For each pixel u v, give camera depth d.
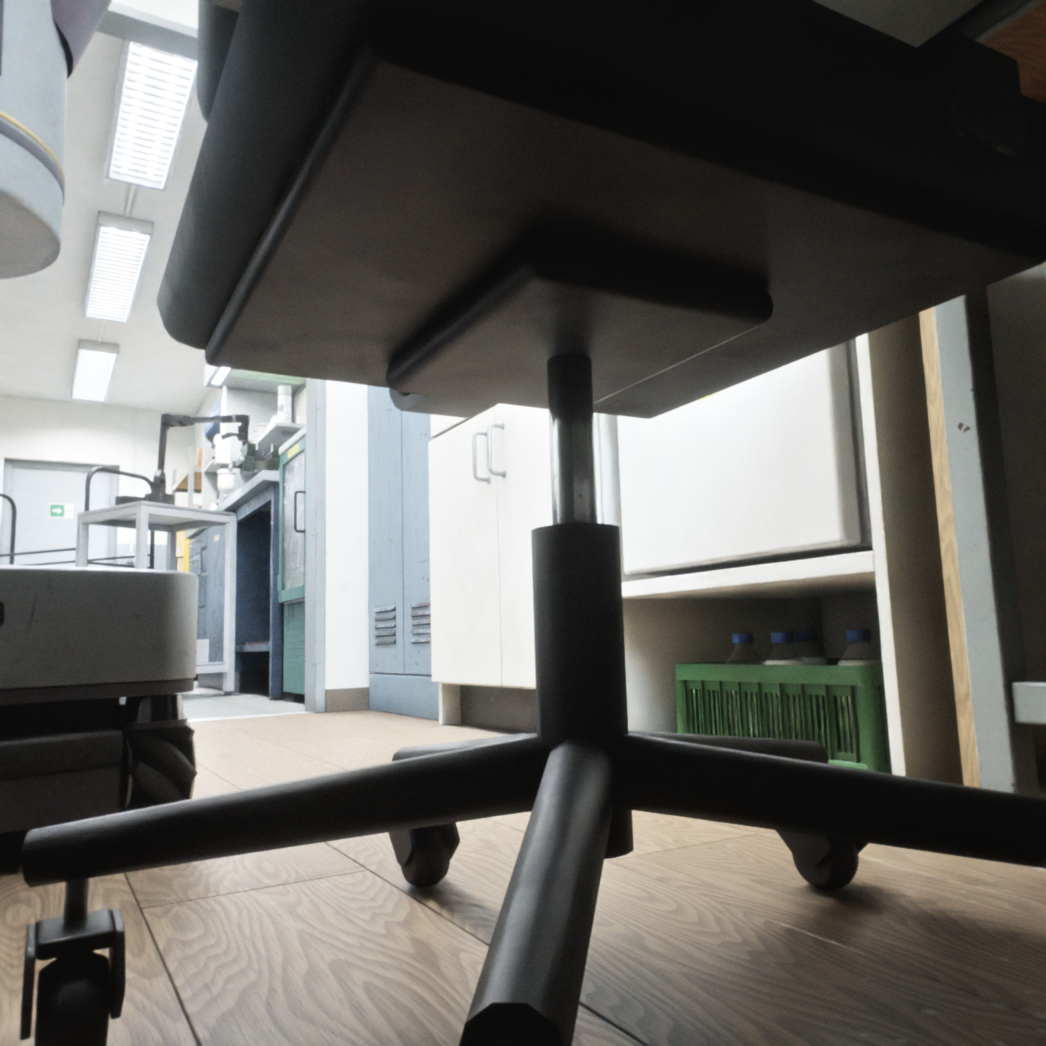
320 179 0.359
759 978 0.498
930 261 0.459
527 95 0.312
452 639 2.030
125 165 4.369
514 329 0.485
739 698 1.330
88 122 4.127
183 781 0.944
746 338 0.567
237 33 0.332
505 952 0.239
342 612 2.712
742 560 1.263
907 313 0.532
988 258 0.458
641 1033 0.433
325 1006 0.477
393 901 0.667
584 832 0.341
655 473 1.420
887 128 0.374
